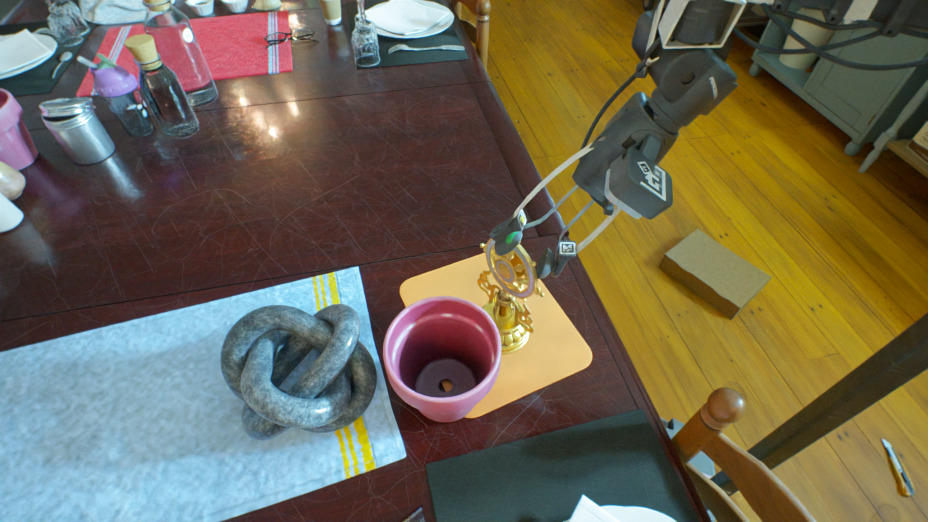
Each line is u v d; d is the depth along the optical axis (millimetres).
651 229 1951
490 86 1193
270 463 583
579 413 638
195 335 699
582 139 2356
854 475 1322
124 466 575
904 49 1989
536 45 3020
